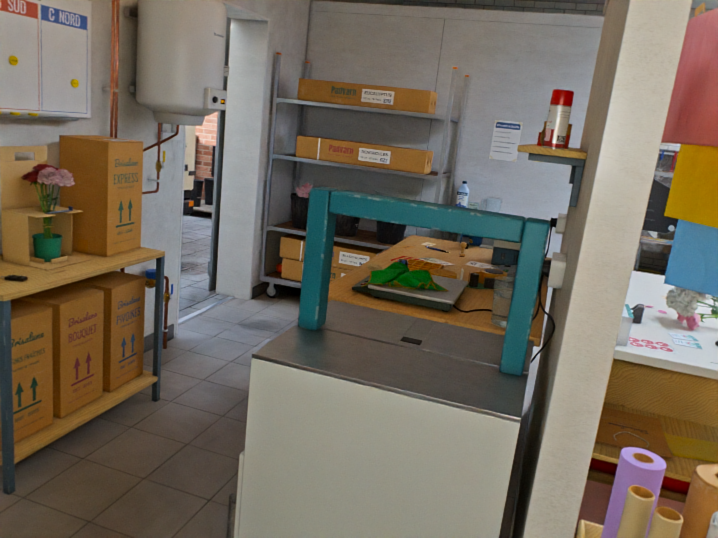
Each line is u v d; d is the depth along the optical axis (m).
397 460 1.455
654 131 1.116
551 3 6.903
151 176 3.450
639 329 2.100
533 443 1.793
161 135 3.422
